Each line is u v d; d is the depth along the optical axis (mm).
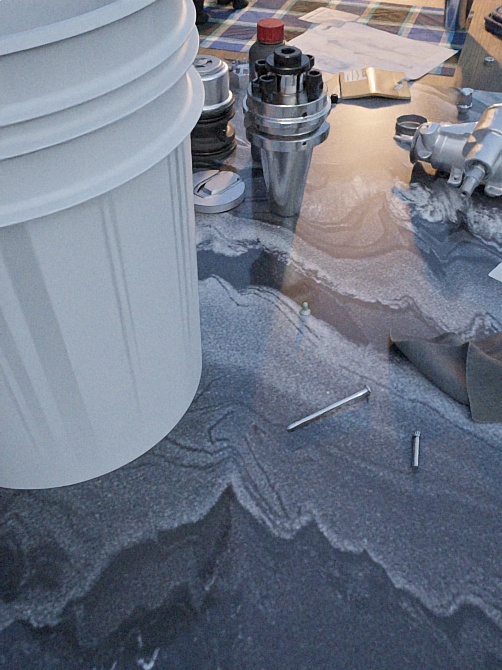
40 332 409
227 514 512
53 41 297
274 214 811
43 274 380
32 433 476
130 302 439
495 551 486
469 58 1151
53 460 505
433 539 494
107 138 354
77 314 413
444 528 500
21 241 359
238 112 1014
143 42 348
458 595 463
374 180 864
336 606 459
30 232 358
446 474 535
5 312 389
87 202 367
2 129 314
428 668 428
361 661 432
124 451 535
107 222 385
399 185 854
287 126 689
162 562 485
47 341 416
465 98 976
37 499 525
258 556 487
